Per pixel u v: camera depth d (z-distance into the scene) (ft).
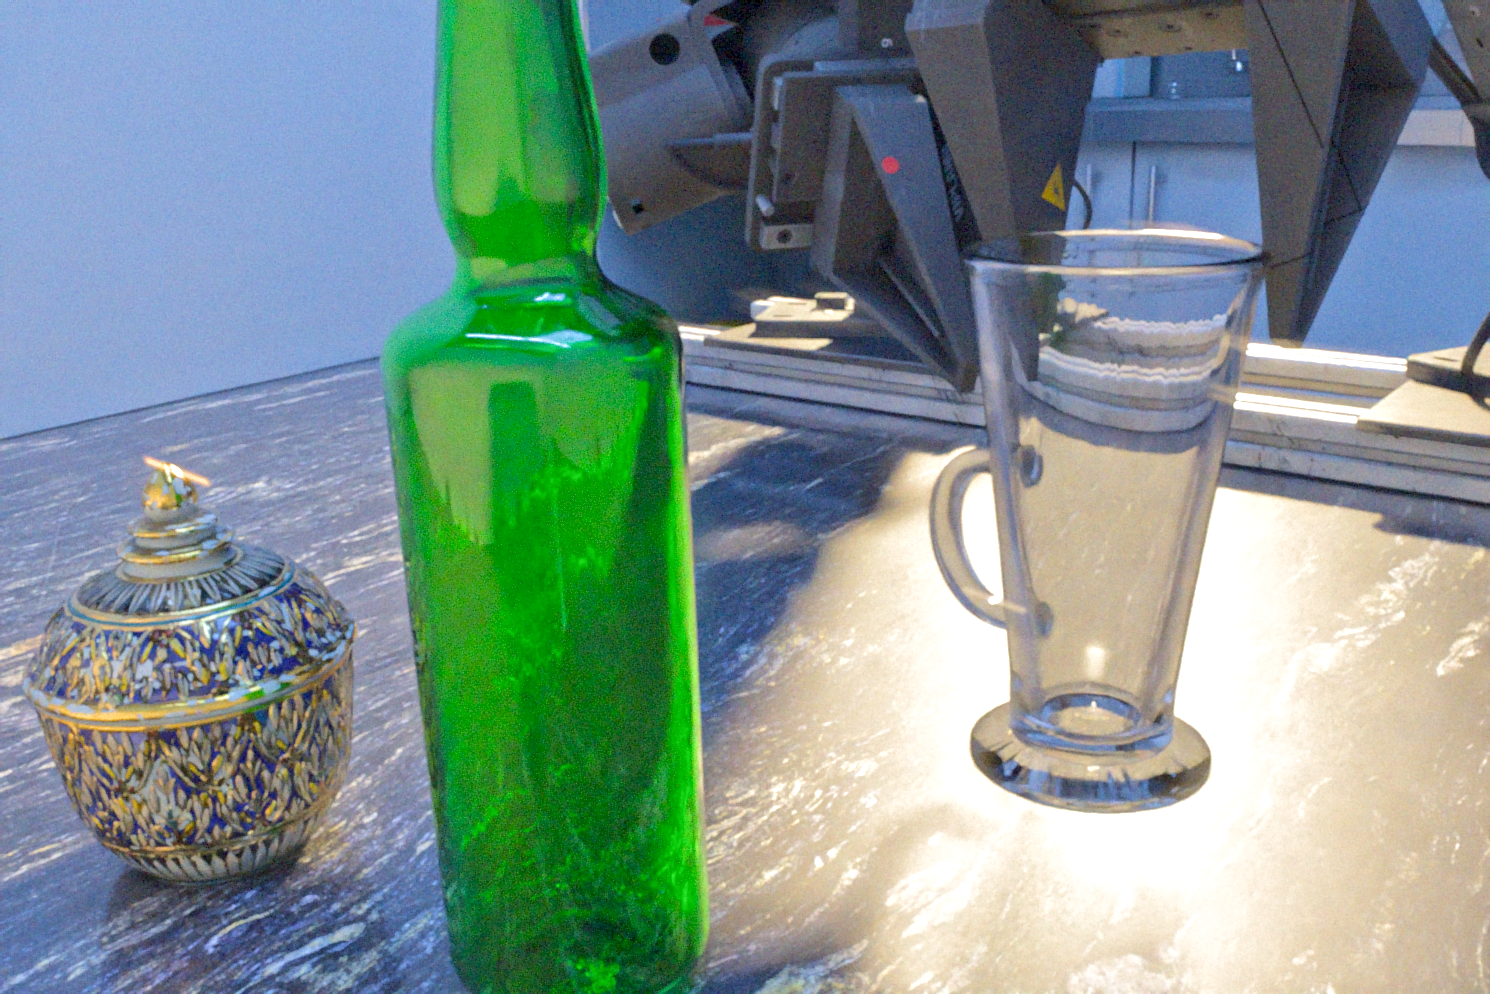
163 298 2.888
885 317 1.479
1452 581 1.712
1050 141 1.292
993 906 1.084
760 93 1.499
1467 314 5.348
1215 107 5.904
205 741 1.058
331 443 2.557
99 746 1.052
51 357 2.723
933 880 1.122
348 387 3.026
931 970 1.009
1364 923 1.043
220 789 1.079
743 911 1.089
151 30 2.768
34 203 2.646
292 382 3.098
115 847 1.109
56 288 2.707
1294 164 1.071
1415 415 2.039
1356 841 1.153
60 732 1.066
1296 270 1.114
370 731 1.413
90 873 1.168
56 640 1.077
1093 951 1.024
